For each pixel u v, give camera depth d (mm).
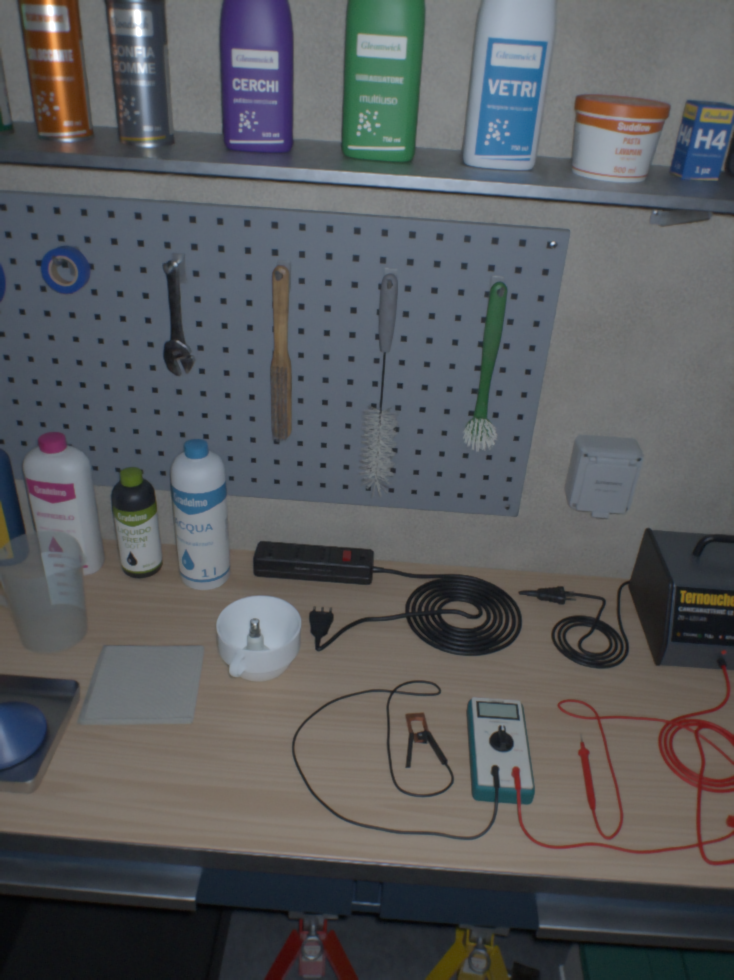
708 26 948
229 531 1389
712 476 1284
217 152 922
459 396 1211
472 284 1117
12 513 1281
